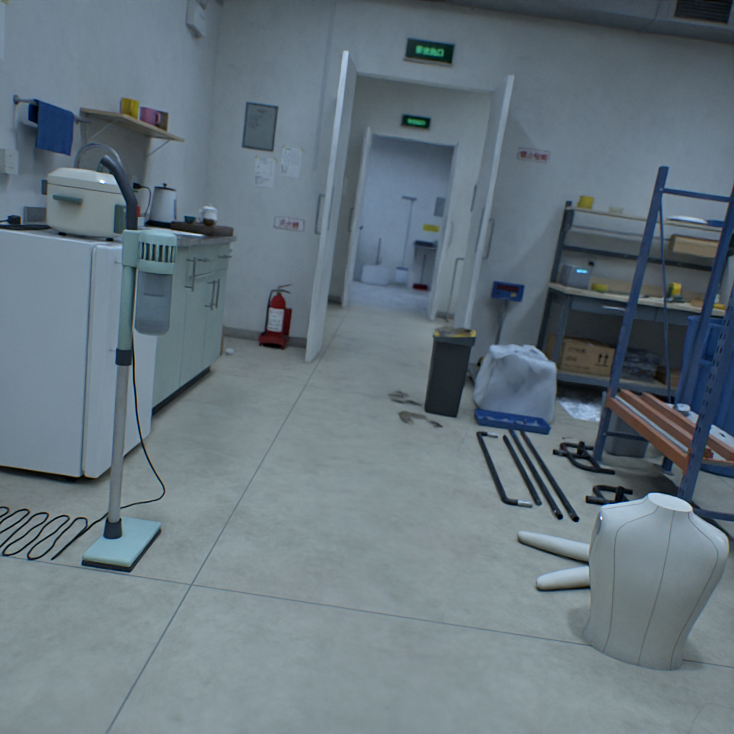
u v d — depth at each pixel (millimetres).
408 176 11479
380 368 4823
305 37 4677
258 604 1739
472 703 1486
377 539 2195
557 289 4587
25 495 2144
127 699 1351
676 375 4619
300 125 4806
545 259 4936
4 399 2200
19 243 2086
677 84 4640
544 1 4310
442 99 7704
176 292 3008
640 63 4621
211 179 4915
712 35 4450
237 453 2772
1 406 2206
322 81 4722
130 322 1762
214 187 4926
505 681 1577
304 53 4700
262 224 4970
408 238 11706
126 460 2536
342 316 7137
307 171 4873
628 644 1713
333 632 1668
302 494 2461
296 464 2746
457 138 7789
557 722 1465
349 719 1385
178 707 1350
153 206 3628
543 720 1465
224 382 3837
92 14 2887
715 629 1944
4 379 2185
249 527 2149
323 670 1523
